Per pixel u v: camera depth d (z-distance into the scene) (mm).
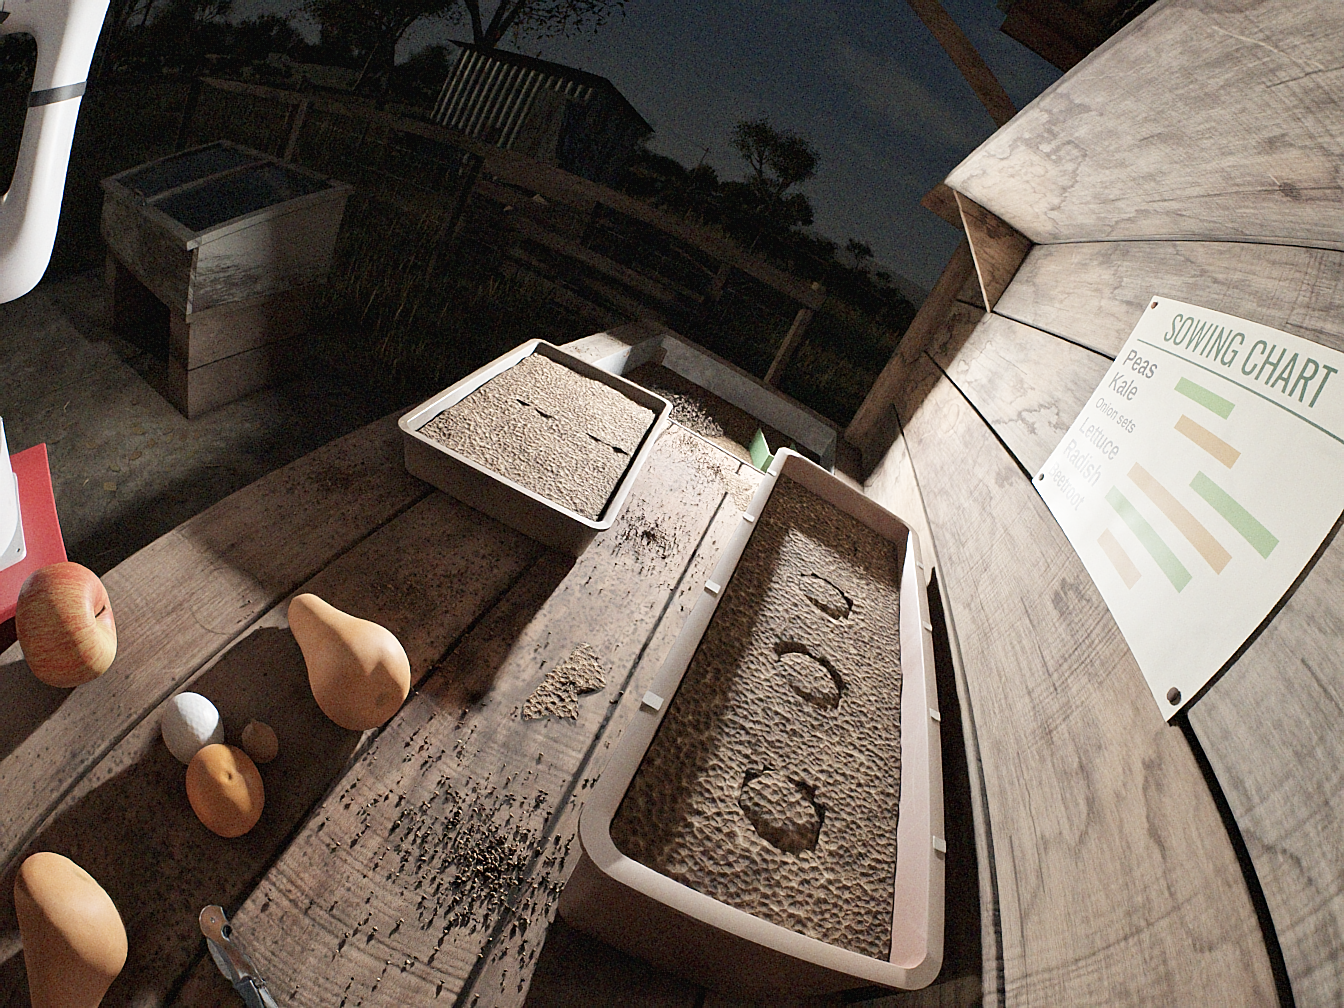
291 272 1467
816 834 266
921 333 1173
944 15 930
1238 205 222
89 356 1138
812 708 345
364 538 422
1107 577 302
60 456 846
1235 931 98
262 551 342
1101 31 819
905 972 184
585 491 556
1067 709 280
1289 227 187
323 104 2635
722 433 1142
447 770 306
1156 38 146
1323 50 59
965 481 620
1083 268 530
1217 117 164
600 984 238
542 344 783
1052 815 240
